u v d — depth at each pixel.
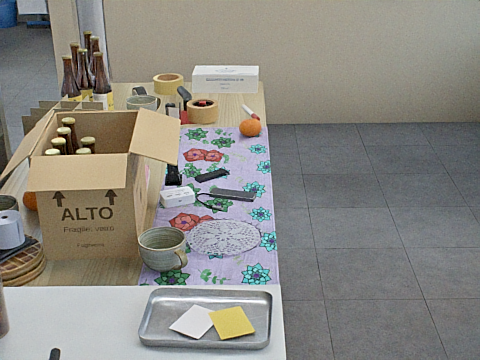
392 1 4.306
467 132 4.469
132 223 1.494
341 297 2.867
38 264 1.475
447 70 4.489
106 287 1.335
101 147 1.693
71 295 1.312
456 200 3.626
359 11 4.333
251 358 1.145
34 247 1.497
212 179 1.875
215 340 1.186
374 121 4.638
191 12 4.339
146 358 1.148
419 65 4.476
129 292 1.319
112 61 4.472
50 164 1.404
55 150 1.459
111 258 1.524
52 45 6.562
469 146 4.264
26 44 6.608
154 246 1.515
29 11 7.132
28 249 1.492
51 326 1.228
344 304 2.823
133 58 4.464
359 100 4.576
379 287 2.927
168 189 1.824
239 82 2.510
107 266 1.496
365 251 3.186
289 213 3.523
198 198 1.775
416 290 2.904
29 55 6.258
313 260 3.123
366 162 4.071
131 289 1.328
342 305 2.817
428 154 4.163
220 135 2.157
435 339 2.617
